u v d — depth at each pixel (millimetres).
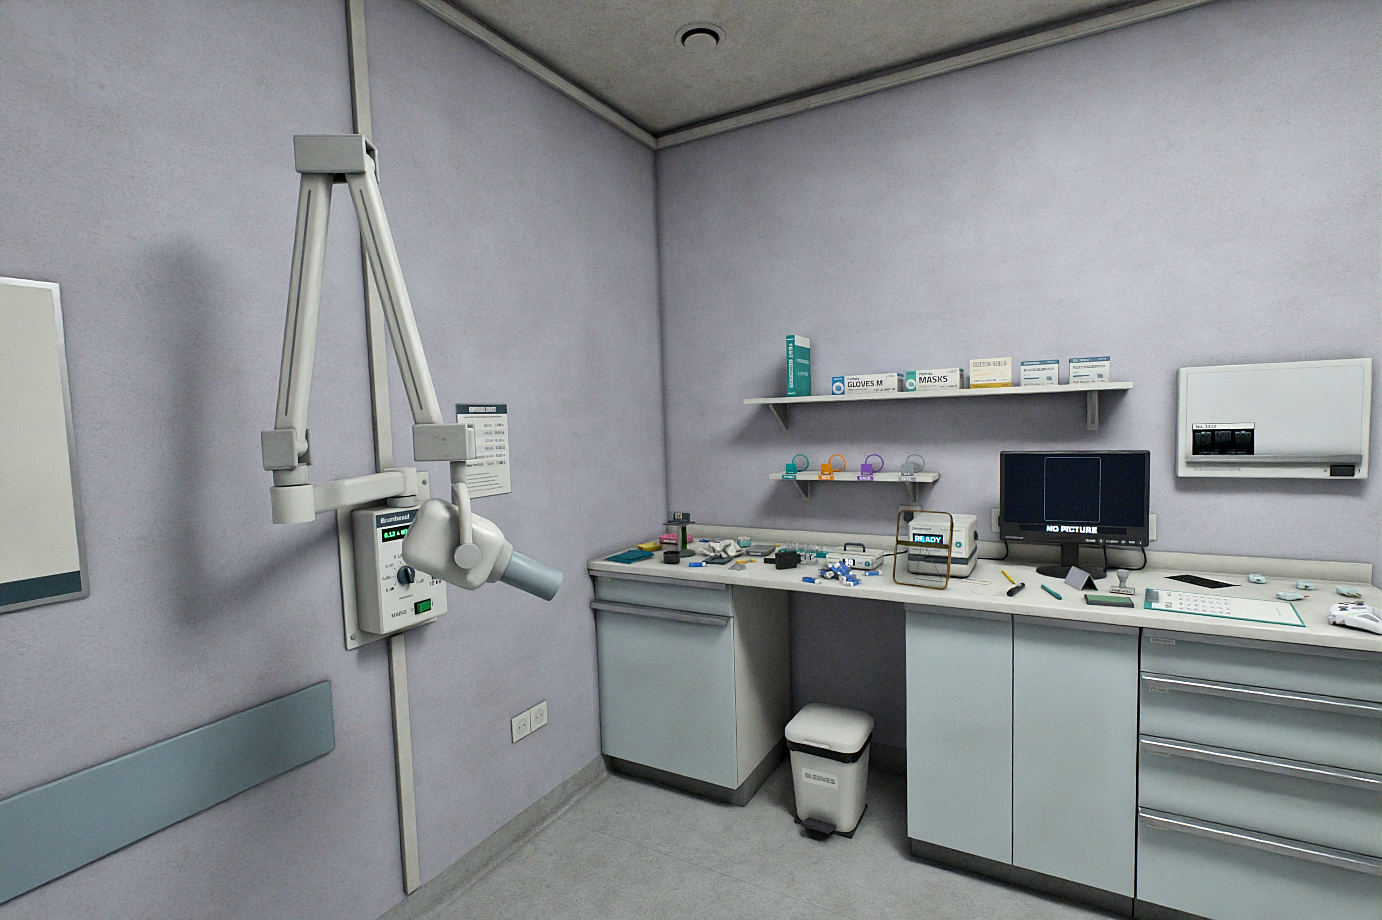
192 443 1421
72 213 1248
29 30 1194
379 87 1797
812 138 2629
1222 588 1935
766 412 2815
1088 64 2169
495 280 2164
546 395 2379
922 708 2036
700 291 2923
